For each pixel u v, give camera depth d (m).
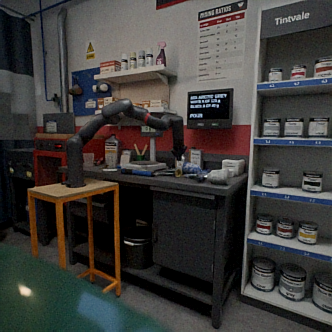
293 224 1.540
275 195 1.463
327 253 1.369
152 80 2.173
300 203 1.640
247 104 1.775
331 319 1.408
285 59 1.590
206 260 1.416
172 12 1.999
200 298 1.471
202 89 1.941
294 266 1.640
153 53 2.137
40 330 0.328
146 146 2.127
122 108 1.376
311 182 1.415
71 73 2.684
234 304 1.655
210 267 1.407
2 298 0.386
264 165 1.733
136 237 1.968
